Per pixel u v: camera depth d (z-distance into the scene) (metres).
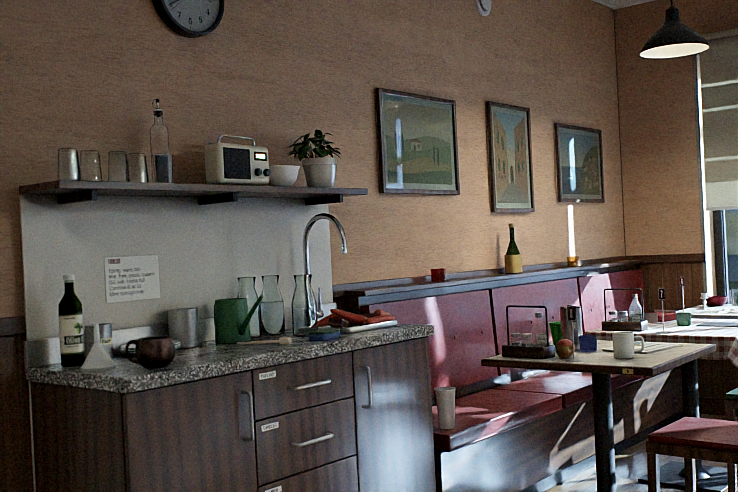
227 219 3.201
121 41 2.913
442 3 4.381
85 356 2.722
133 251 2.883
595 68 5.720
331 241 3.681
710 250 5.688
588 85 5.631
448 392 3.478
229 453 2.536
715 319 4.452
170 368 2.402
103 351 2.462
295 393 2.752
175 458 2.388
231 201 2.983
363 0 3.901
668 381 5.237
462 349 4.133
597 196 5.639
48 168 2.693
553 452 4.112
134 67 2.950
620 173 5.967
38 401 2.558
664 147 5.777
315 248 3.557
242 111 3.319
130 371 2.381
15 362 2.586
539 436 4.015
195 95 3.147
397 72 4.075
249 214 3.285
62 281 2.681
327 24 3.709
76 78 2.779
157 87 3.020
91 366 2.429
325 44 3.695
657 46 4.103
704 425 3.305
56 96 2.723
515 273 4.616
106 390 2.309
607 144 5.822
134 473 2.285
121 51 2.912
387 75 4.016
